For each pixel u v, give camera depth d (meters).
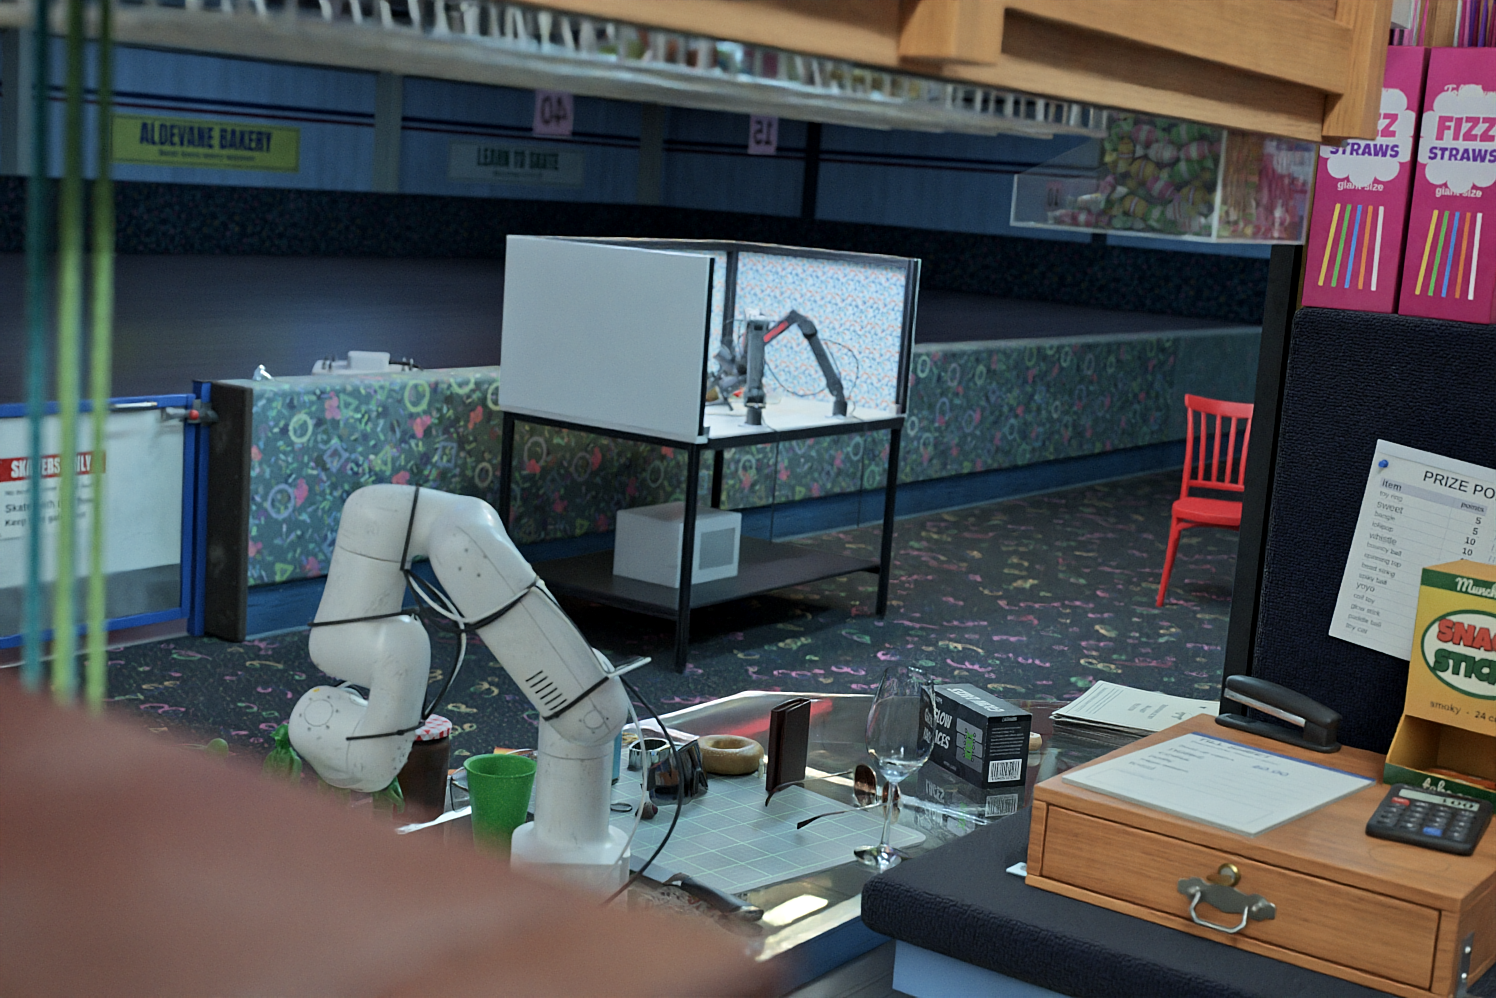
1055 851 2.017
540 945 0.267
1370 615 2.292
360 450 7.260
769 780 2.555
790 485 9.554
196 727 5.927
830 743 6.238
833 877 5.046
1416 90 2.227
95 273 0.792
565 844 2.077
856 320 8.023
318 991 0.249
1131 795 1.991
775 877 2.248
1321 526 2.321
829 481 9.826
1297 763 2.149
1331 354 2.296
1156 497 11.908
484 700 6.443
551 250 7.102
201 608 6.998
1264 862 1.890
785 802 2.519
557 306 7.110
